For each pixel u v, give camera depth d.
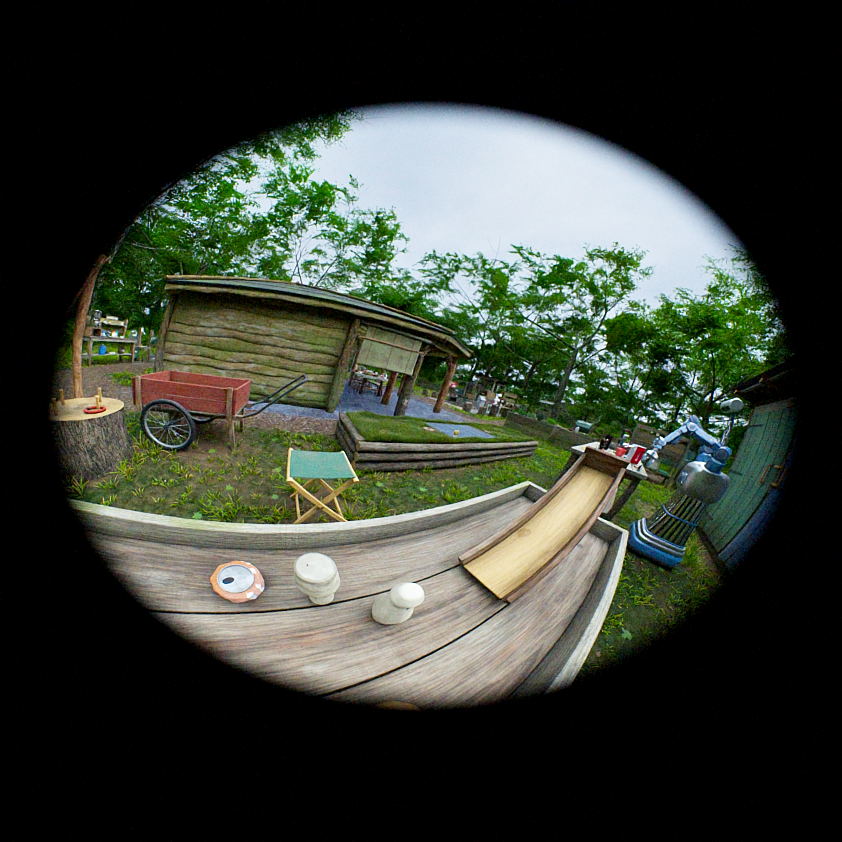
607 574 0.183
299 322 2.527
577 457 1.324
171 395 0.738
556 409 11.235
